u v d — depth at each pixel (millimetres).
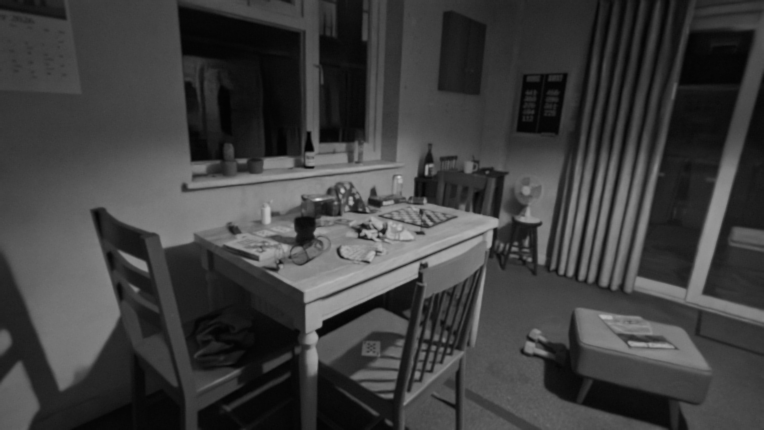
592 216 3003
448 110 3059
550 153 3307
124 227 1007
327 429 1579
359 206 1982
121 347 1613
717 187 2634
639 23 2603
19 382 1380
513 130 3490
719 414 1752
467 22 2880
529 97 3335
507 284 3055
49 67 1271
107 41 1372
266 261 1315
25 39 1215
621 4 2707
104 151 1432
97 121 1397
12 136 1239
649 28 2582
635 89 2806
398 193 2354
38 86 1260
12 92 1218
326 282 1173
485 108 3487
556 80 3167
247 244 1406
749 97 2456
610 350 1632
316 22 2194
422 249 1527
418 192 2906
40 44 1243
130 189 1521
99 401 1579
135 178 1526
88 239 1450
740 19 2457
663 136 2633
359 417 1649
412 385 1190
